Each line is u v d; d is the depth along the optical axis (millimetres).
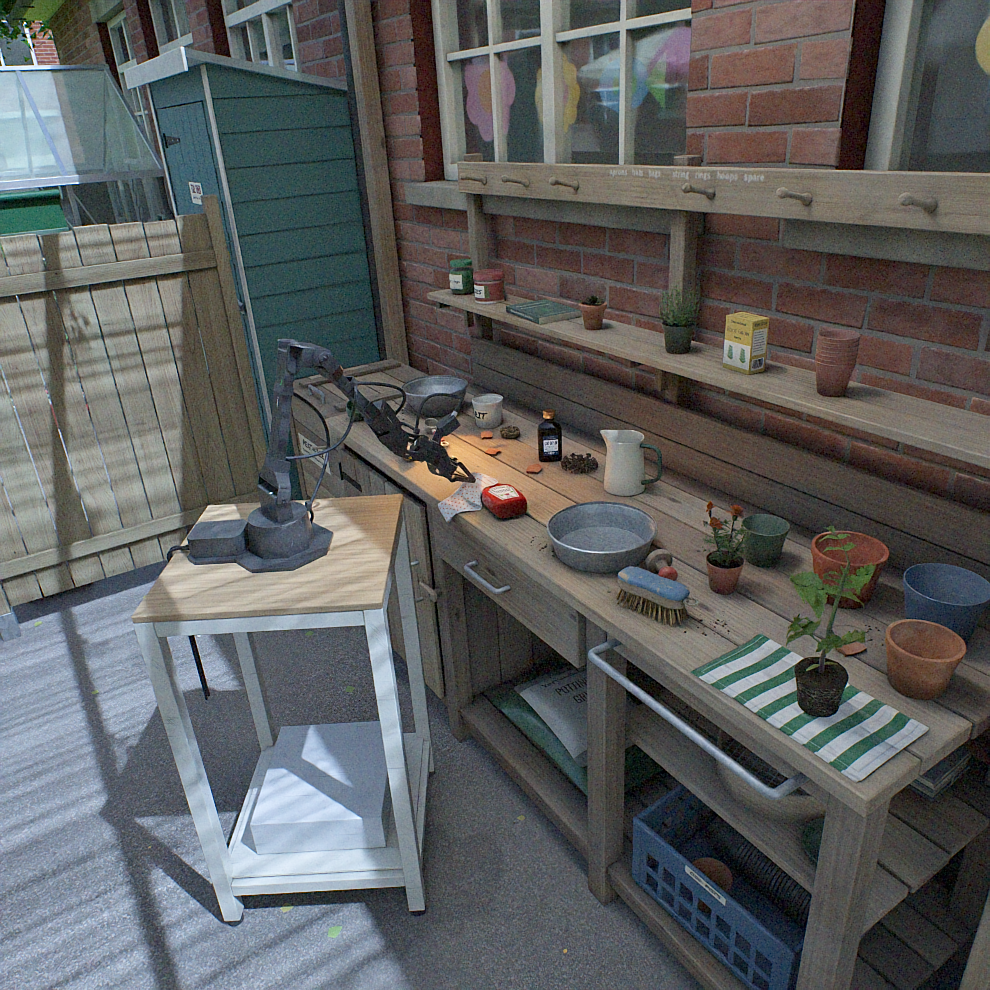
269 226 3061
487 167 2338
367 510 1858
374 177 2995
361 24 2786
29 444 2870
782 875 1664
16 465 2870
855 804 1071
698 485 1941
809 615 1430
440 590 2178
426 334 3195
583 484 1984
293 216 3098
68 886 2017
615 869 1820
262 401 3386
